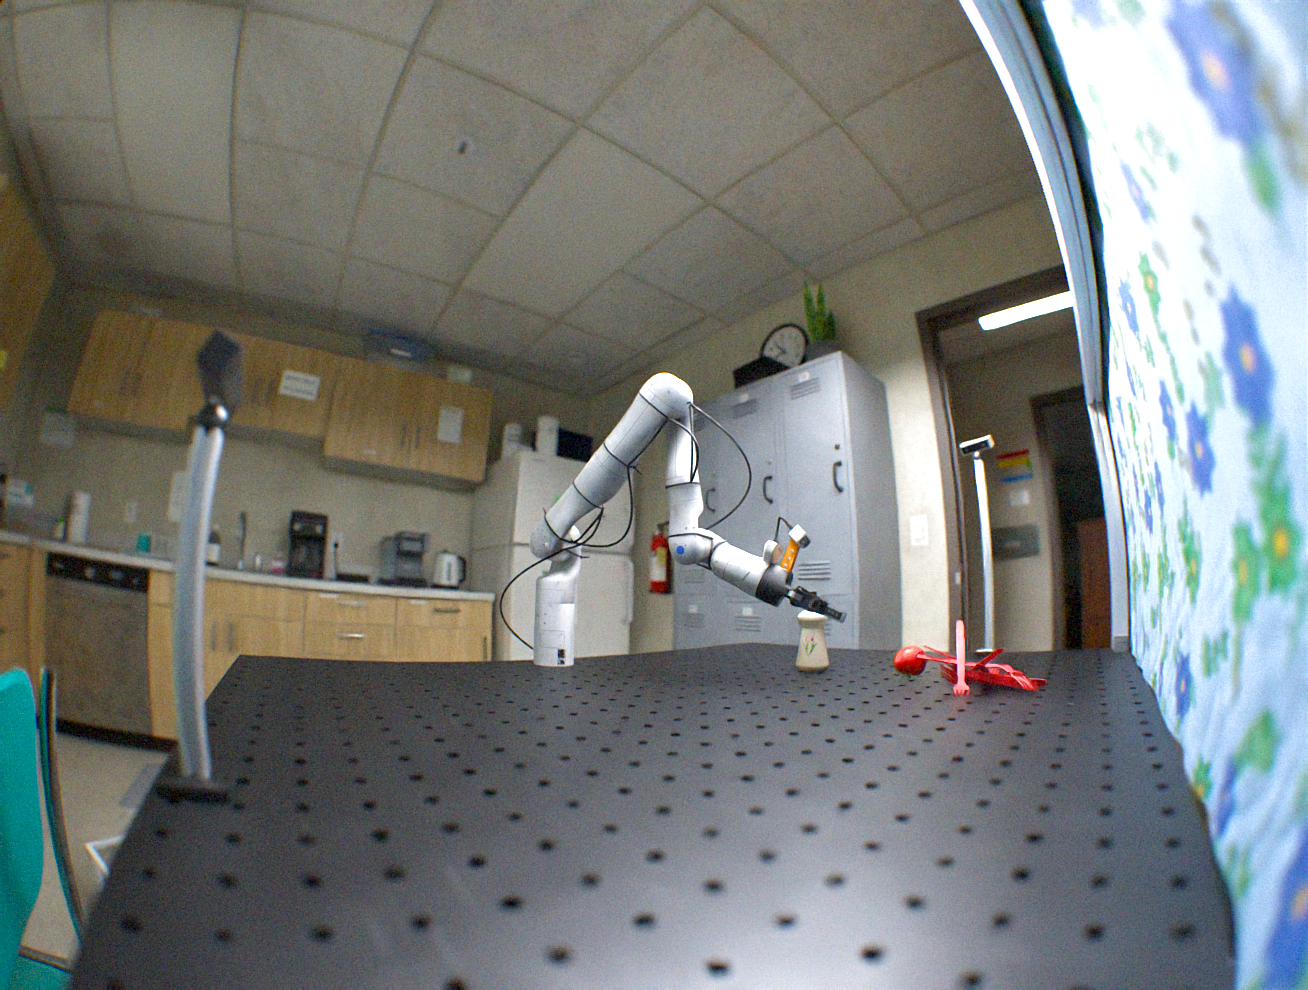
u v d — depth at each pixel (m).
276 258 1.733
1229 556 0.168
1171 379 0.249
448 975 0.125
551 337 2.784
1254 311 0.089
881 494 1.665
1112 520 0.794
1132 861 0.135
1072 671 0.643
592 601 2.631
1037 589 2.275
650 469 3.021
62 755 0.718
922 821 0.268
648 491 3.006
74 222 0.879
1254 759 0.090
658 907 0.198
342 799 0.268
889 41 0.886
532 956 0.149
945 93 1.017
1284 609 0.089
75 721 0.914
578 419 3.662
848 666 1.004
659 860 0.250
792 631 1.625
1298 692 0.065
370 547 2.552
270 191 1.315
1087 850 0.167
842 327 2.055
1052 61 0.195
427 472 2.567
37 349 1.046
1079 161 0.290
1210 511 0.198
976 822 0.247
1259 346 0.094
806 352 1.877
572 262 2.085
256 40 0.659
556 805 0.325
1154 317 0.250
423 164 1.395
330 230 1.643
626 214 1.772
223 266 1.668
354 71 0.924
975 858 0.203
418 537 2.393
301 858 0.179
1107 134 0.179
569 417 3.610
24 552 0.813
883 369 1.875
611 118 1.284
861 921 0.170
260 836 0.183
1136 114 0.121
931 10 0.740
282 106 0.951
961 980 0.110
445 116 1.197
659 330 2.712
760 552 1.789
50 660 0.853
